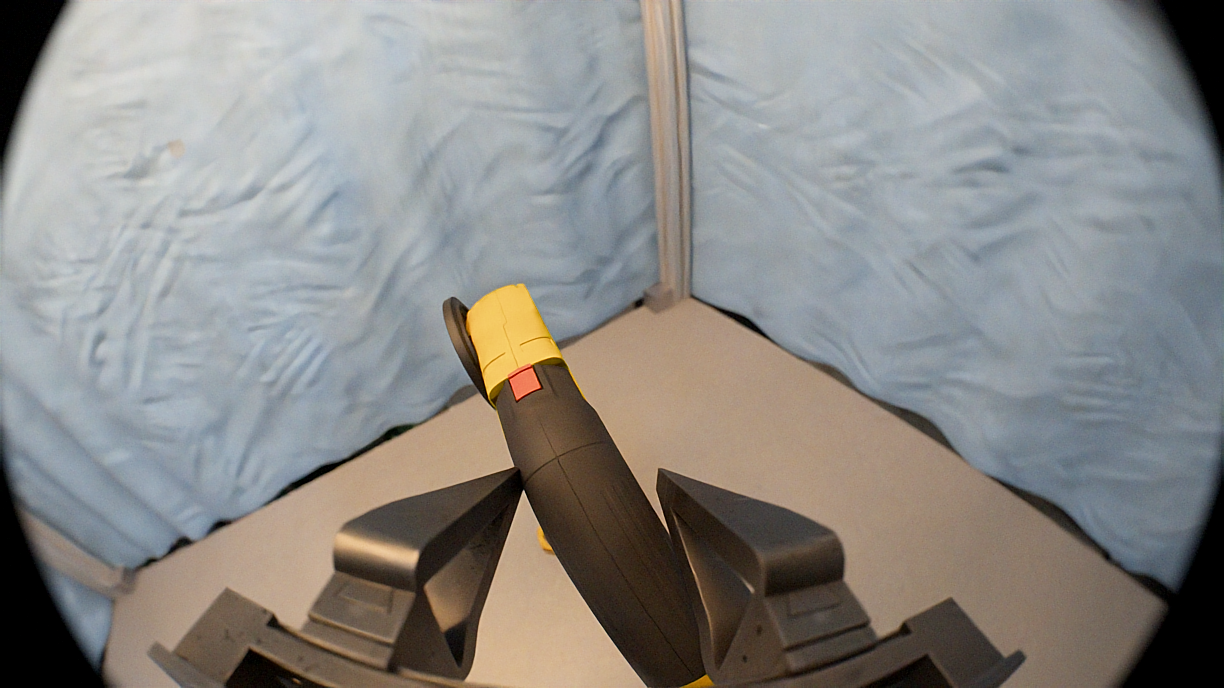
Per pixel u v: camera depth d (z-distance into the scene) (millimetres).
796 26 318
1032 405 239
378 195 360
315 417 394
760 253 533
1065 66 119
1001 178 222
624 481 119
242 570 273
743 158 476
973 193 251
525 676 234
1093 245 150
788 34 333
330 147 303
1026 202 212
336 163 314
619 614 97
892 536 289
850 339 456
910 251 333
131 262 180
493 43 345
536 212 481
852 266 409
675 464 410
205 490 292
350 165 328
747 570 63
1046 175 183
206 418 290
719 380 507
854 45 274
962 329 318
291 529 339
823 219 403
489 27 333
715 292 635
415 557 56
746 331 584
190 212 218
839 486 352
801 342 511
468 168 411
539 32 371
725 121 461
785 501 352
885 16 237
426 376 481
